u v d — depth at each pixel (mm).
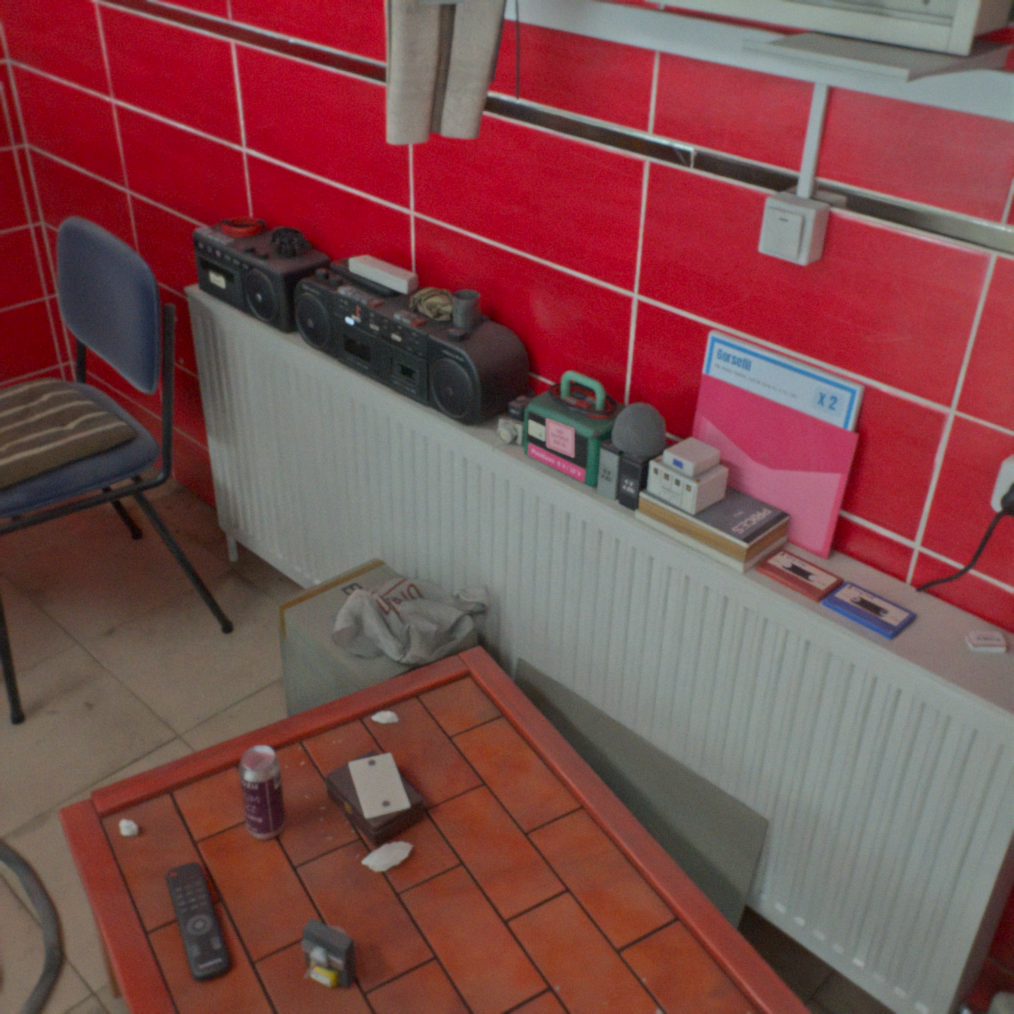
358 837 1587
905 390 1468
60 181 2942
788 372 1568
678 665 1763
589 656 1904
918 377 1449
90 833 1583
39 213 3096
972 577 1502
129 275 2201
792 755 1662
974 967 1641
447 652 1946
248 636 2596
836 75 1353
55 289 3211
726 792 1795
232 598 2711
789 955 1933
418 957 1431
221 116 2324
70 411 2361
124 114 2592
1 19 2833
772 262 1536
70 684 2453
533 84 1715
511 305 1928
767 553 1618
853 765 1582
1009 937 1685
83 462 2268
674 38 1487
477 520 1984
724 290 1608
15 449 2225
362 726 1766
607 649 1866
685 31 1472
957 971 1586
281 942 1446
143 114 2534
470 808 1633
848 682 1533
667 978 1414
